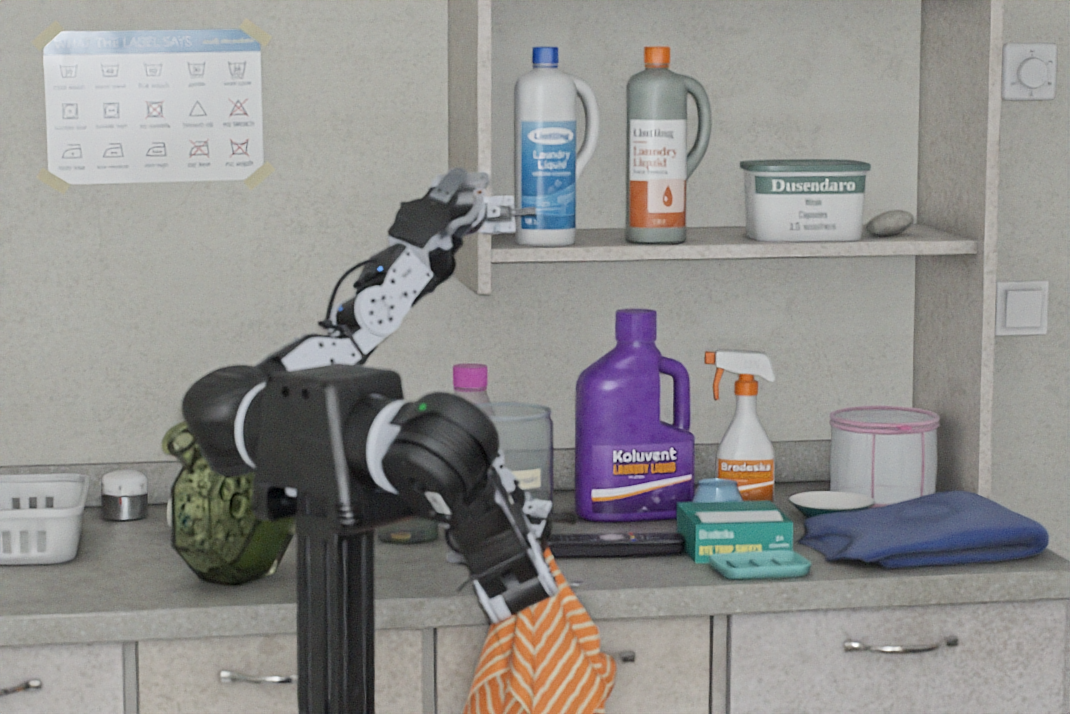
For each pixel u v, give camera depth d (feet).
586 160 11.804
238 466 9.579
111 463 12.273
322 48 12.228
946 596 10.916
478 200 10.329
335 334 10.099
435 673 10.673
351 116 12.299
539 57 11.688
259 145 12.233
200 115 12.158
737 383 12.149
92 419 12.269
